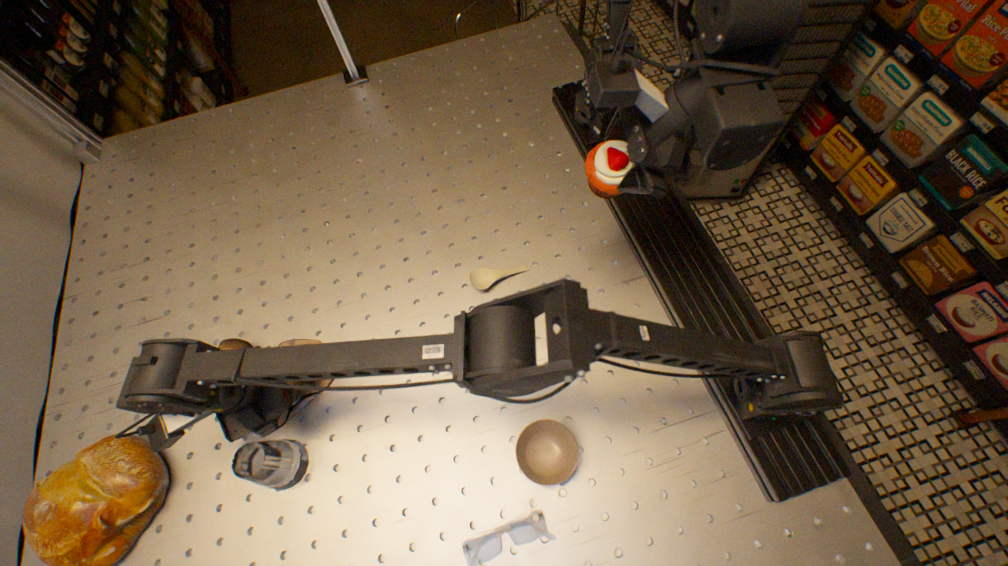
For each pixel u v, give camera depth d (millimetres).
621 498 669
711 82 407
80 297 904
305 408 767
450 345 432
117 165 1065
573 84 1013
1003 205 1219
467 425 734
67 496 635
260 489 713
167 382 465
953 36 1212
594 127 914
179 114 1803
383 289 859
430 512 680
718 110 398
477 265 867
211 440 754
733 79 406
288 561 665
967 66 1203
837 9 1149
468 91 1087
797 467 634
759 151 429
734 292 759
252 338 834
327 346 453
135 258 937
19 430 759
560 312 375
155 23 1891
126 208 1002
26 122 967
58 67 1379
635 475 682
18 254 852
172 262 926
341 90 1124
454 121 1046
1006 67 1153
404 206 945
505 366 394
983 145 1227
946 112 1289
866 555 615
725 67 404
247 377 456
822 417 701
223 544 682
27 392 785
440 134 1030
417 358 431
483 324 418
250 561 669
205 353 474
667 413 718
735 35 370
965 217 1317
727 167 448
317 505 696
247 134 1078
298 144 1050
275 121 1091
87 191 1034
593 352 365
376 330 822
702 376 503
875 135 1513
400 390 768
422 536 666
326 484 709
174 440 593
